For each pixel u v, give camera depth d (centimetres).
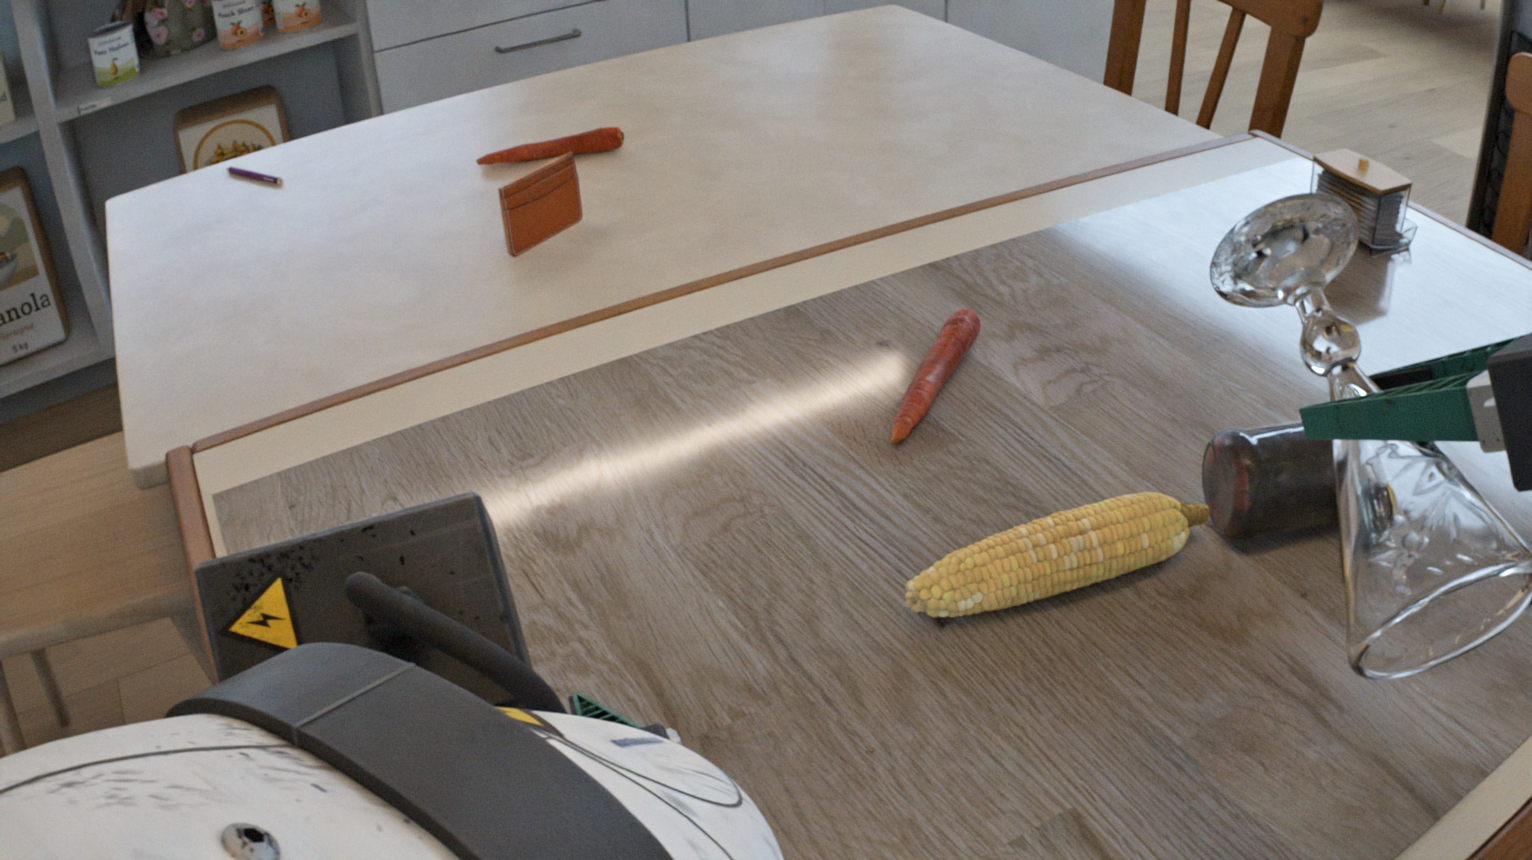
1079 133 139.0
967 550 70.5
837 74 158.3
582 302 108.4
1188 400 89.6
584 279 112.1
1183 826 57.9
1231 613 70.6
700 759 20.6
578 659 69.8
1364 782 58.9
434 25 244.0
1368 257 108.9
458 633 20.7
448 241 120.6
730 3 277.1
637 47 270.9
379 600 20.4
